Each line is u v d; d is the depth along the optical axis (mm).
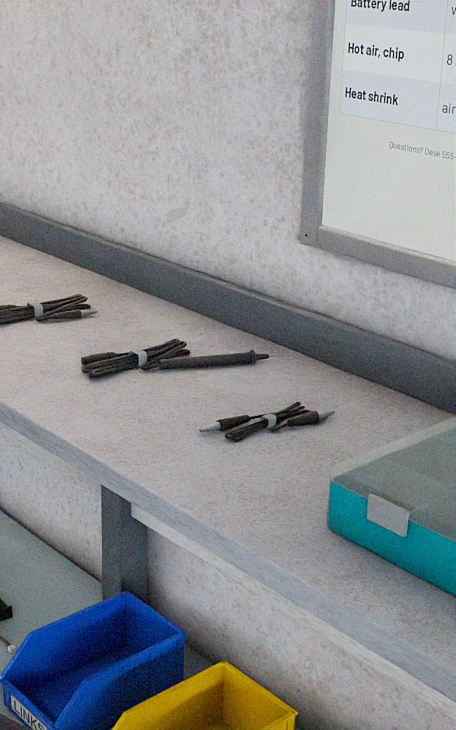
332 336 1000
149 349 1006
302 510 751
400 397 943
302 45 983
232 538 714
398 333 969
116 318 1119
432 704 977
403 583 668
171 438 853
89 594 1401
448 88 869
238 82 1055
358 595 654
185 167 1141
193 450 834
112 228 1261
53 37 1270
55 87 1288
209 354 1029
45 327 1087
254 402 924
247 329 1087
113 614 1266
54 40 1270
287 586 680
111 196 1250
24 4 1301
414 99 896
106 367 970
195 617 1299
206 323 1112
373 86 926
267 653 1209
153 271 1183
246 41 1035
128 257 1212
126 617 1280
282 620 1177
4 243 1379
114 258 1232
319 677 1150
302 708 1183
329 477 798
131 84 1180
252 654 1230
